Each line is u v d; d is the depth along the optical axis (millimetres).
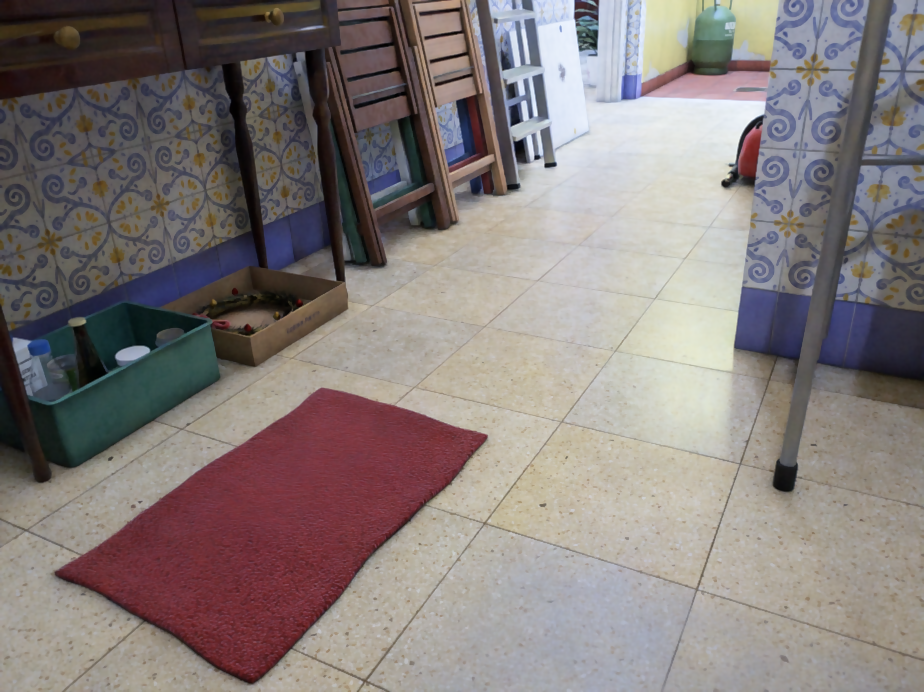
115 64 1284
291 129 2232
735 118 4240
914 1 1320
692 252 2308
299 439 1441
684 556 1128
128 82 1728
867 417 1450
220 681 956
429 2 2591
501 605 1054
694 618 1021
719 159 3377
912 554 1115
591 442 1407
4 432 1449
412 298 2059
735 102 4716
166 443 1454
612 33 4711
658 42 5230
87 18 1234
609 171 3251
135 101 1753
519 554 1144
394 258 2353
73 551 1187
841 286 1565
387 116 2332
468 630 1016
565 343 1781
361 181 2204
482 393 1584
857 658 954
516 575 1105
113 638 1025
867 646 970
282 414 1535
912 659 950
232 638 1008
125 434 1474
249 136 2004
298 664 975
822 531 1167
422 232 2579
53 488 1336
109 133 1708
